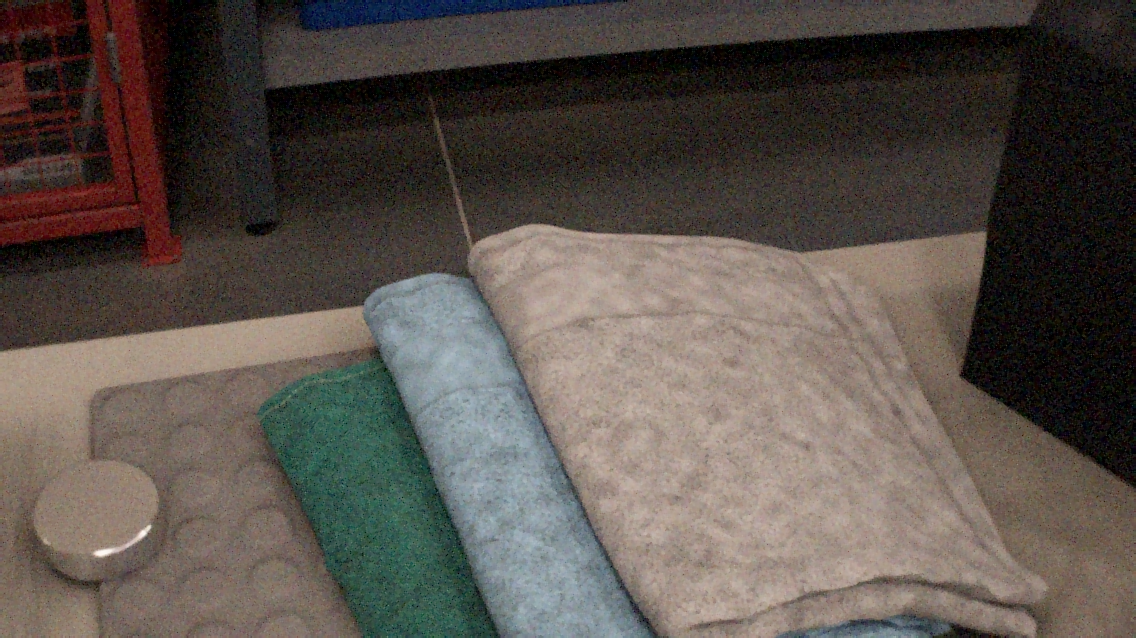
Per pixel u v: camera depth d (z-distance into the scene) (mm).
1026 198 548
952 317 651
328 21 2168
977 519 538
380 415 567
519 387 559
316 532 531
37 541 540
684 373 547
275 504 554
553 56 2217
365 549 512
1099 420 576
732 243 646
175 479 562
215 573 527
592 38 2211
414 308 591
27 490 560
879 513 502
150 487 539
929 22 2315
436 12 2198
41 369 614
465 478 519
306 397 572
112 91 1898
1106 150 512
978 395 612
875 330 630
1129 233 519
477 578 492
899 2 2289
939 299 660
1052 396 591
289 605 517
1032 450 587
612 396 534
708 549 476
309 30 2180
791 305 612
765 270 629
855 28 2295
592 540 503
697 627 461
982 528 535
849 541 482
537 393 543
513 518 503
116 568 519
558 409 532
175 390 600
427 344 571
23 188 2023
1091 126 514
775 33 2271
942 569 481
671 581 462
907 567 472
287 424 565
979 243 693
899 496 523
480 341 573
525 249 598
